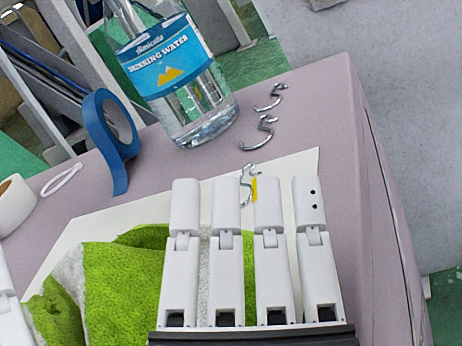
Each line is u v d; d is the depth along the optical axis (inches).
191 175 15.57
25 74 77.27
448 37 24.05
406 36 24.97
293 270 9.20
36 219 20.64
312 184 7.75
